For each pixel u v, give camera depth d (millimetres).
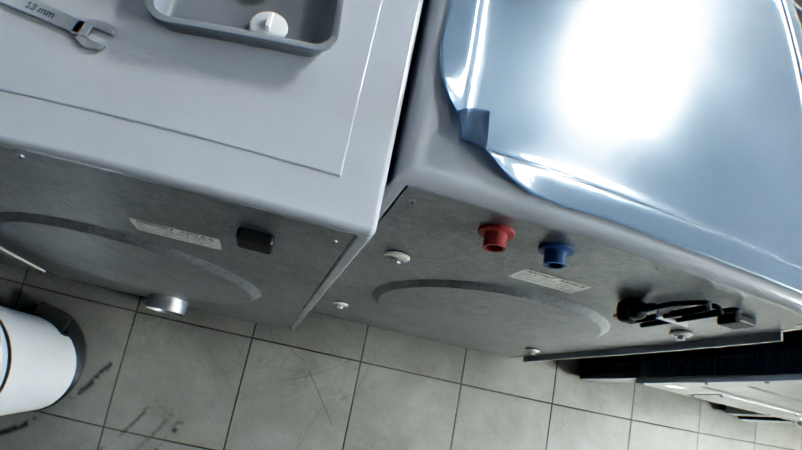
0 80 385
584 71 533
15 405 965
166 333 1307
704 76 585
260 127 430
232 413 1309
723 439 1658
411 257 702
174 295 1136
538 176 481
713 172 554
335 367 1392
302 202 428
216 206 451
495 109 494
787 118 617
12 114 385
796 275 551
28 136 385
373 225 440
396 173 466
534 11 533
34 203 565
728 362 1005
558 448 1502
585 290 686
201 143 417
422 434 1414
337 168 439
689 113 563
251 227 494
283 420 1335
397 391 1420
